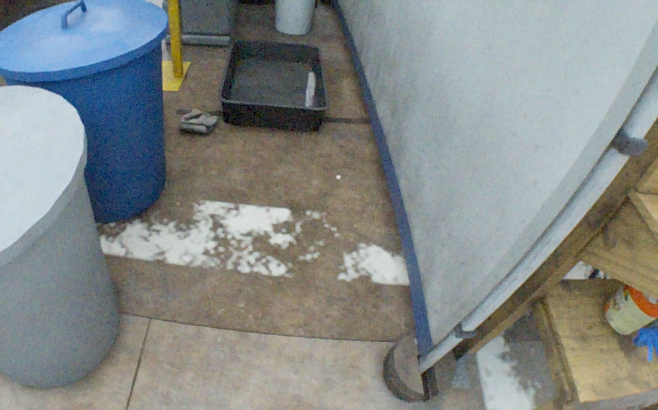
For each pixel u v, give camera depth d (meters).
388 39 1.421
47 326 0.708
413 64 1.164
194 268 1.239
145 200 1.387
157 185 1.415
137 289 1.179
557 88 0.489
